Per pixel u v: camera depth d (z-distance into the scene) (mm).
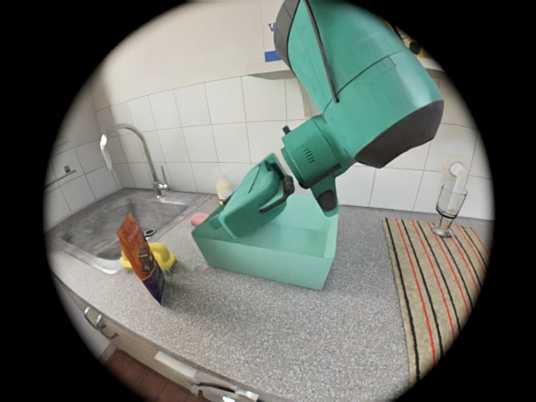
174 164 900
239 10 518
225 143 763
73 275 486
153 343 337
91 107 881
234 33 560
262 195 204
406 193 632
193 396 901
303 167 238
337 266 471
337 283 427
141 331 351
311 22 126
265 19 408
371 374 265
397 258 467
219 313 384
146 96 767
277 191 214
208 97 691
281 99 619
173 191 984
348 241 548
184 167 890
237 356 310
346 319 352
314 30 128
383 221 611
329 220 580
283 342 326
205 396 474
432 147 538
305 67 159
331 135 222
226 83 646
